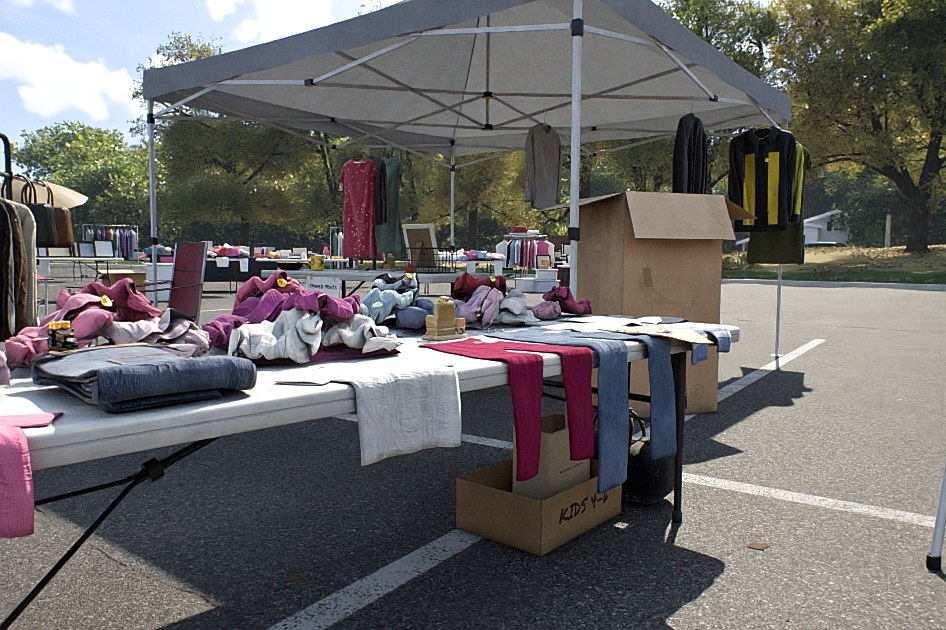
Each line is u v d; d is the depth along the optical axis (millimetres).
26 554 1993
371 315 1962
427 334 1946
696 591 1797
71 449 932
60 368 1138
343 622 1634
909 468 2871
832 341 7324
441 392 1386
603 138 7141
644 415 3740
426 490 2562
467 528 2173
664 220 3619
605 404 1774
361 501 2443
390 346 1600
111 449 968
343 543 2084
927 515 2343
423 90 5100
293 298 1531
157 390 1028
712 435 3388
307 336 1475
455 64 6597
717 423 3636
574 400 1693
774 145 5477
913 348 6785
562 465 2243
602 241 3823
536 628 1613
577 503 2134
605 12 4228
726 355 6207
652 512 2355
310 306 1503
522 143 7707
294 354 1445
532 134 5272
